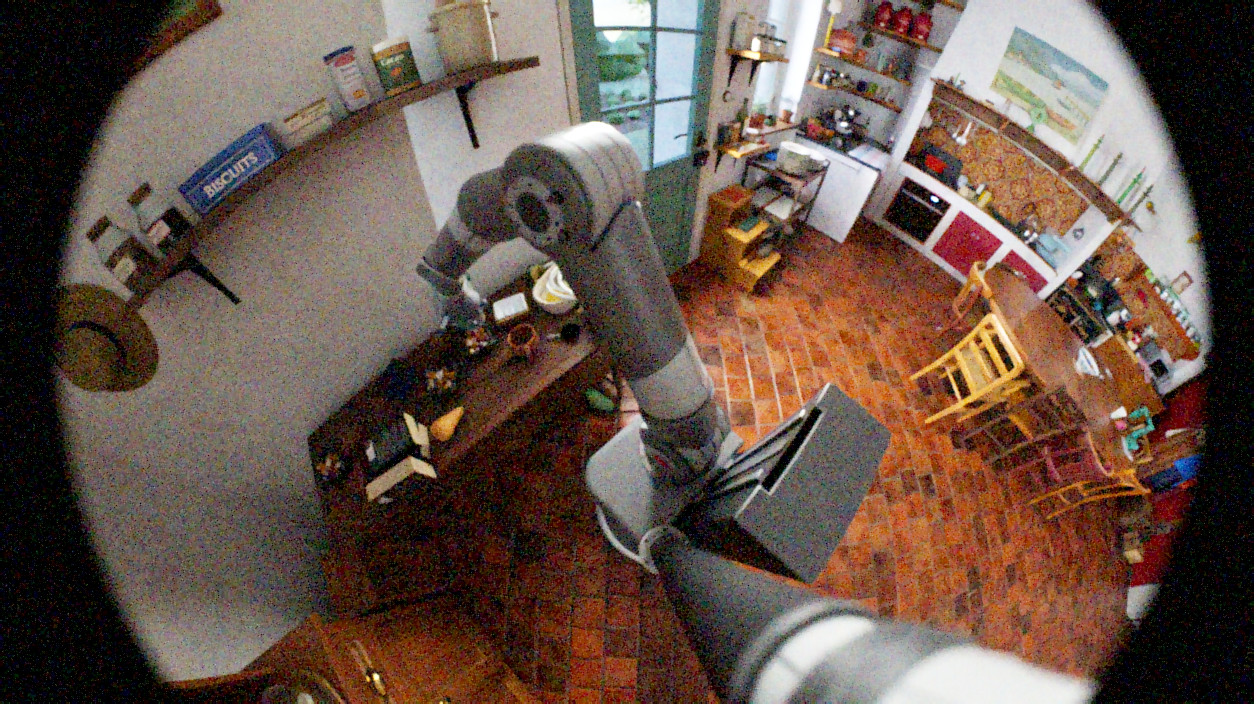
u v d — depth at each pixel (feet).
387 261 2.512
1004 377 3.115
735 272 7.079
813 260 7.893
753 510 0.739
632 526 1.559
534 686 2.790
